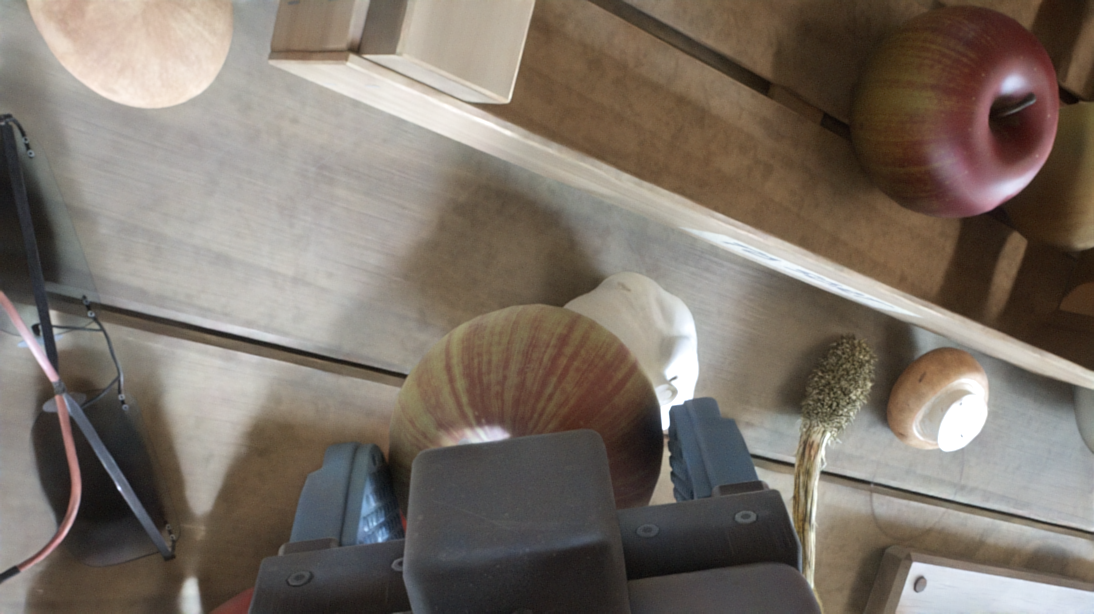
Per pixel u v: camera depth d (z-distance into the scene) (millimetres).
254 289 368
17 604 361
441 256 399
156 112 335
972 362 529
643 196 365
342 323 388
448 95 308
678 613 183
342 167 370
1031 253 561
